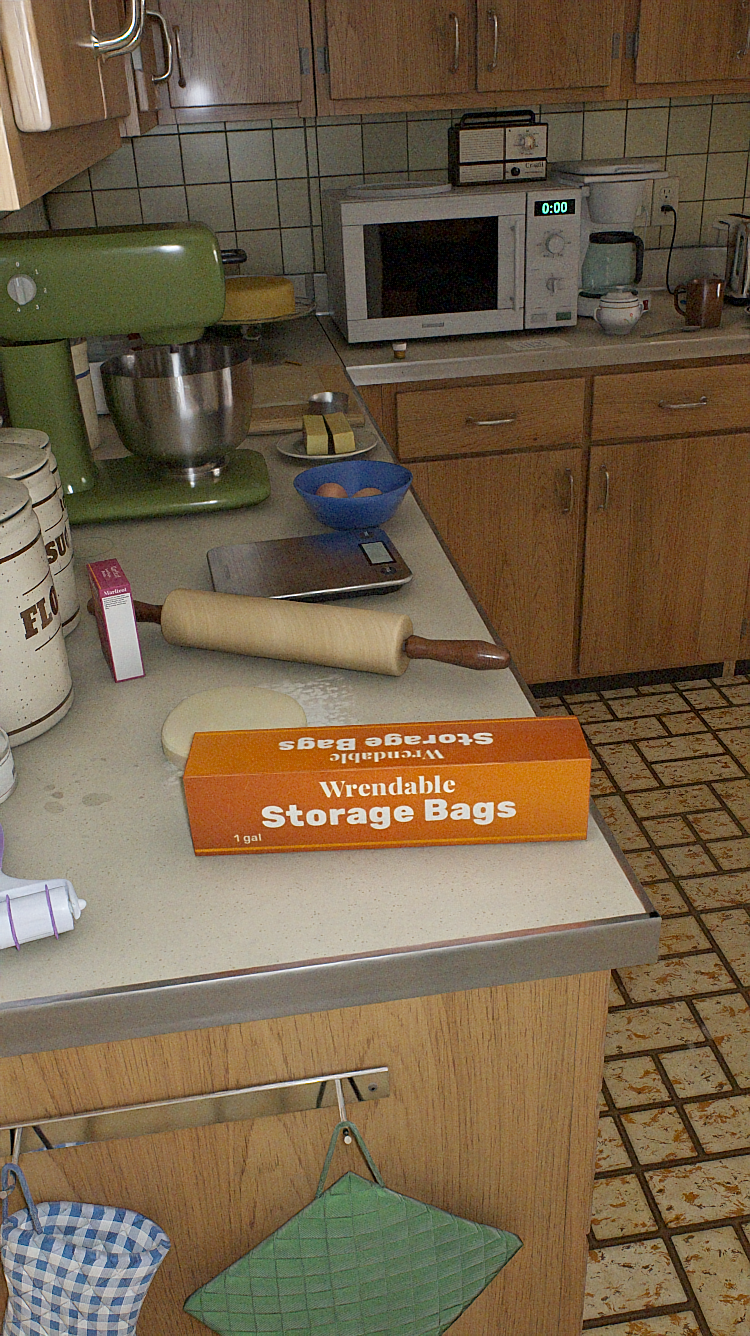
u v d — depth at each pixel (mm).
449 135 2429
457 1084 767
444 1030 739
